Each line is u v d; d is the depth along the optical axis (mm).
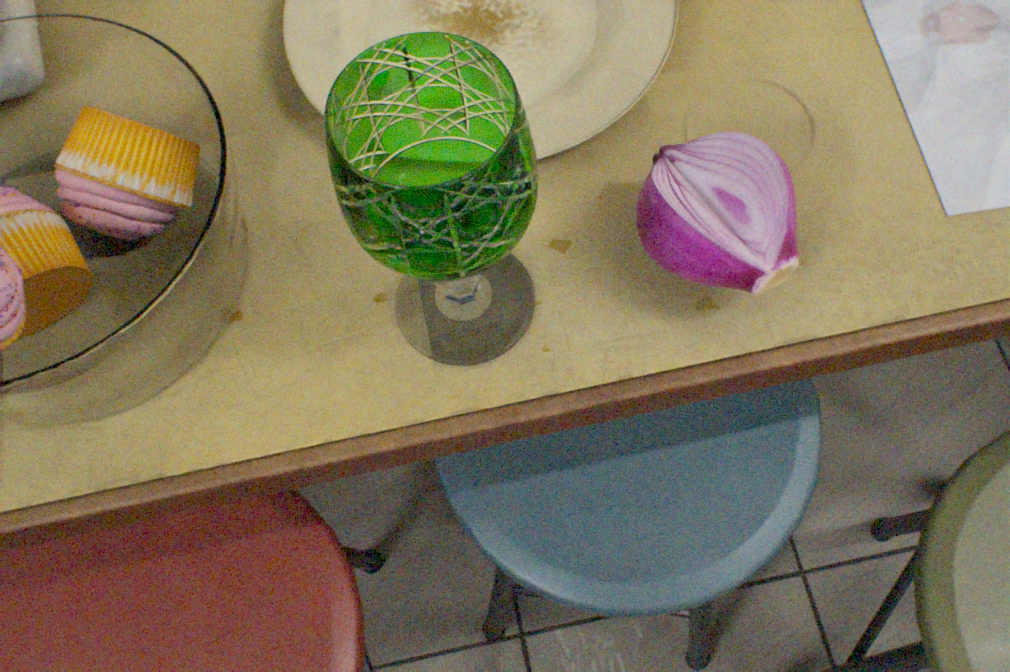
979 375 1222
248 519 712
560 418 441
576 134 475
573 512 702
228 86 521
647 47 496
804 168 481
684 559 684
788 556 1142
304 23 514
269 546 703
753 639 1105
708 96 502
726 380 441
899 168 478
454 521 1179
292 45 507
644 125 497
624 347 446
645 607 676
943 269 454
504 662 1109
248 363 452
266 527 709
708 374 438
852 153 483
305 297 465
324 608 682
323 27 514
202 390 448
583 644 1113
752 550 686
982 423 1196
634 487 707
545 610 1131
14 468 437
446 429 434
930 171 476
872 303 449
